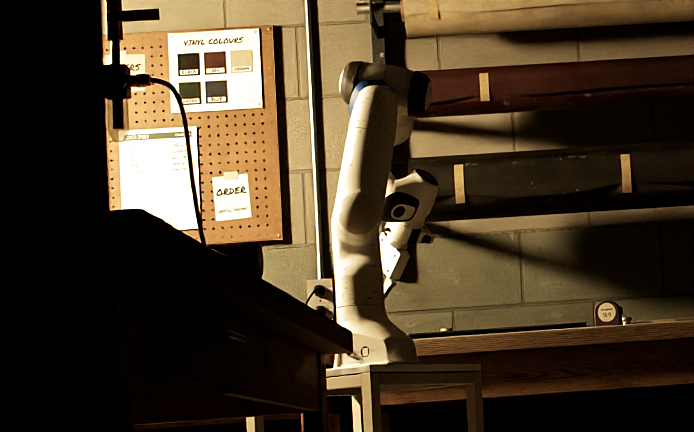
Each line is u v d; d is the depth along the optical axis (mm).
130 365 2172
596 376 5026
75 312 769
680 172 5364
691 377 5040
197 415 3869
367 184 4502
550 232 5720
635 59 5495
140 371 2221
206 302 2559
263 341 3144
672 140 5765
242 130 5672
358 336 4471
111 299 804
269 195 5660
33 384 766
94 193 785
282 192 5686
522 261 5708
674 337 5012
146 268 2193
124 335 2133
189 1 5719
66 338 768
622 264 5724
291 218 5681
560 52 5769
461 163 5354
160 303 2326
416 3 5478
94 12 804
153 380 2551
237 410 3874
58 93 777
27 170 773
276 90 5700
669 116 5771
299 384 3538
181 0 5718
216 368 2604
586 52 5773
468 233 5706
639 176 5360
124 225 2033
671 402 5697
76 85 777
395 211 4966
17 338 767
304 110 5711
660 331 5012
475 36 5759
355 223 4445
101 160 801
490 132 5736
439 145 5724
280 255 5670
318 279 5618
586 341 4999
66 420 766
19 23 778
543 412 5673
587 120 5756
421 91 4649
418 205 5012
